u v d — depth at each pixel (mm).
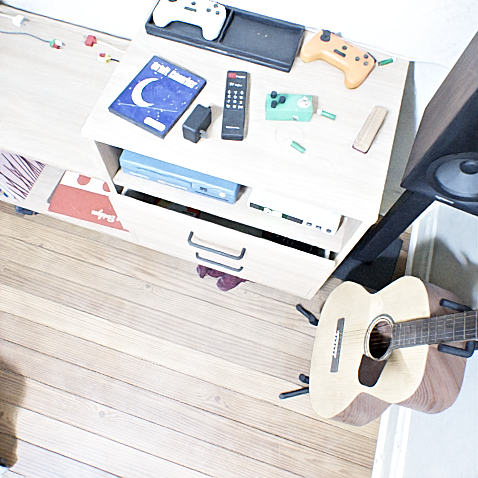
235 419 1313
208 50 943
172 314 1434
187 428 1298
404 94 1128
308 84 923
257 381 1361
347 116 893
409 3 911
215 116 878
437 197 899
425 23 939
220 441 1287
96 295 1449
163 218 1048
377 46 1027
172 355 1381
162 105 865
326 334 1234
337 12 981
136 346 1387
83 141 1076
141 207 1033
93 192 1459
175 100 872
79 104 1122
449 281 1238
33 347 1372
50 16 1283
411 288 936
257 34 959
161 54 938
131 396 1326
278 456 1278
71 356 1366
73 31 1220
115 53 1197
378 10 946
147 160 985
